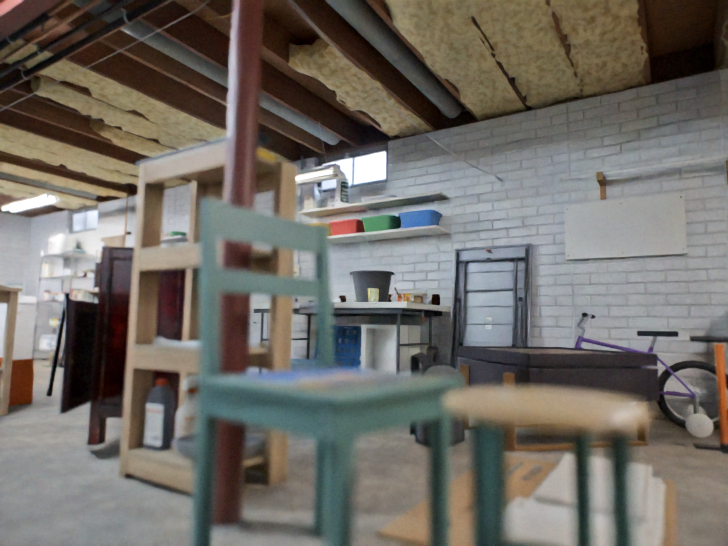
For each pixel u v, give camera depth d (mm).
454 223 4039
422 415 1023
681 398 2903
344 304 3607
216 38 3260
